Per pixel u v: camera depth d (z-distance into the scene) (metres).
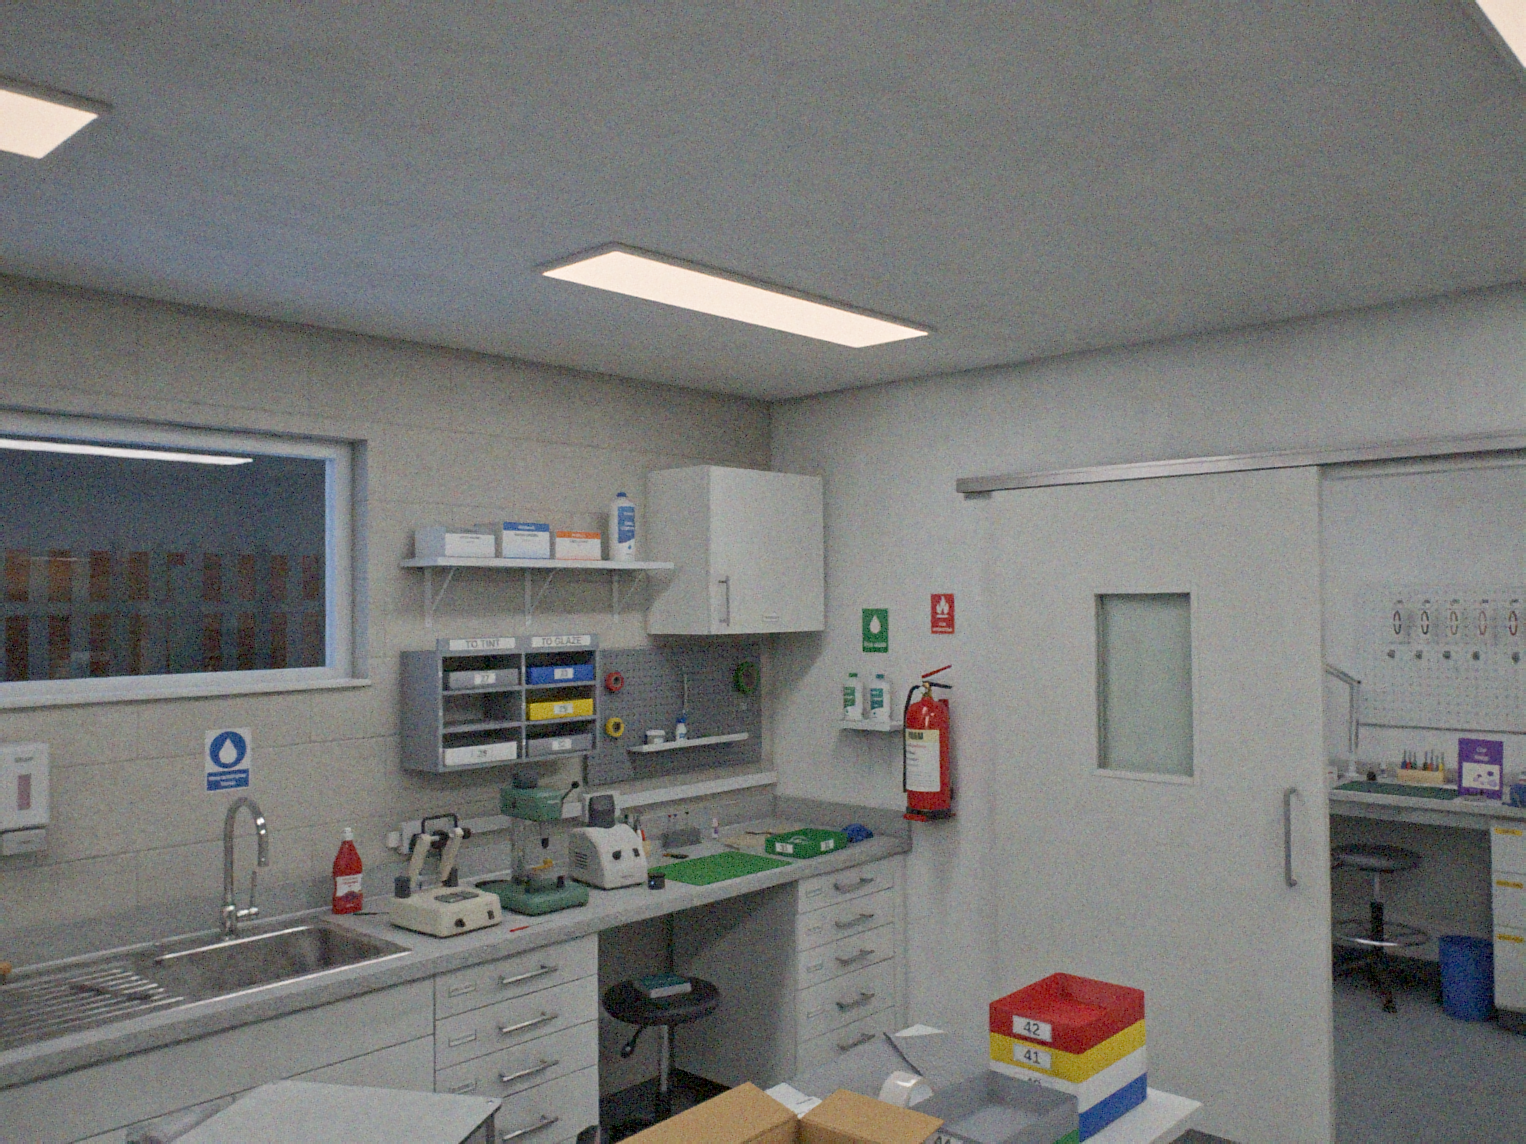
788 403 4.704
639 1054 4.211
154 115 1.939
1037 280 2.994
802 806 4.611
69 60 1.741
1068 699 3.830
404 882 3.163
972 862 4.124
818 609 4.457
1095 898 3.762
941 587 4.219
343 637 3.544
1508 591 5.326
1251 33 1.692
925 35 1.688
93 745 2.967
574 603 4.047
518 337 3.582
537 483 3.948
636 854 3.606
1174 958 3.590
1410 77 1.840
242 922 3.203
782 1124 1.787
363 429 3.506
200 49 1.711
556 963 3.196
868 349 3.800
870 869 4.165
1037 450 3.972
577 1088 3.238
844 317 3.300
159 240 2.601
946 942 4.191
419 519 3.632
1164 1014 3.609
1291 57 1.768
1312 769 3.332
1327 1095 3.298
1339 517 5.816
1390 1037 4.826
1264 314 3.378
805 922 3.916
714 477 4.082
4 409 2.924
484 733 3.770
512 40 1.692
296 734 3.341
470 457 3.766
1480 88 1.883
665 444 4.360
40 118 1.908
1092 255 2.780
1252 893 3.438
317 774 3.383
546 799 3.335
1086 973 3.780
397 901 3.159
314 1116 2.060
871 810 4.391
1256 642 3.437
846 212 2.456
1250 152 2.145
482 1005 3.029
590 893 3.517
